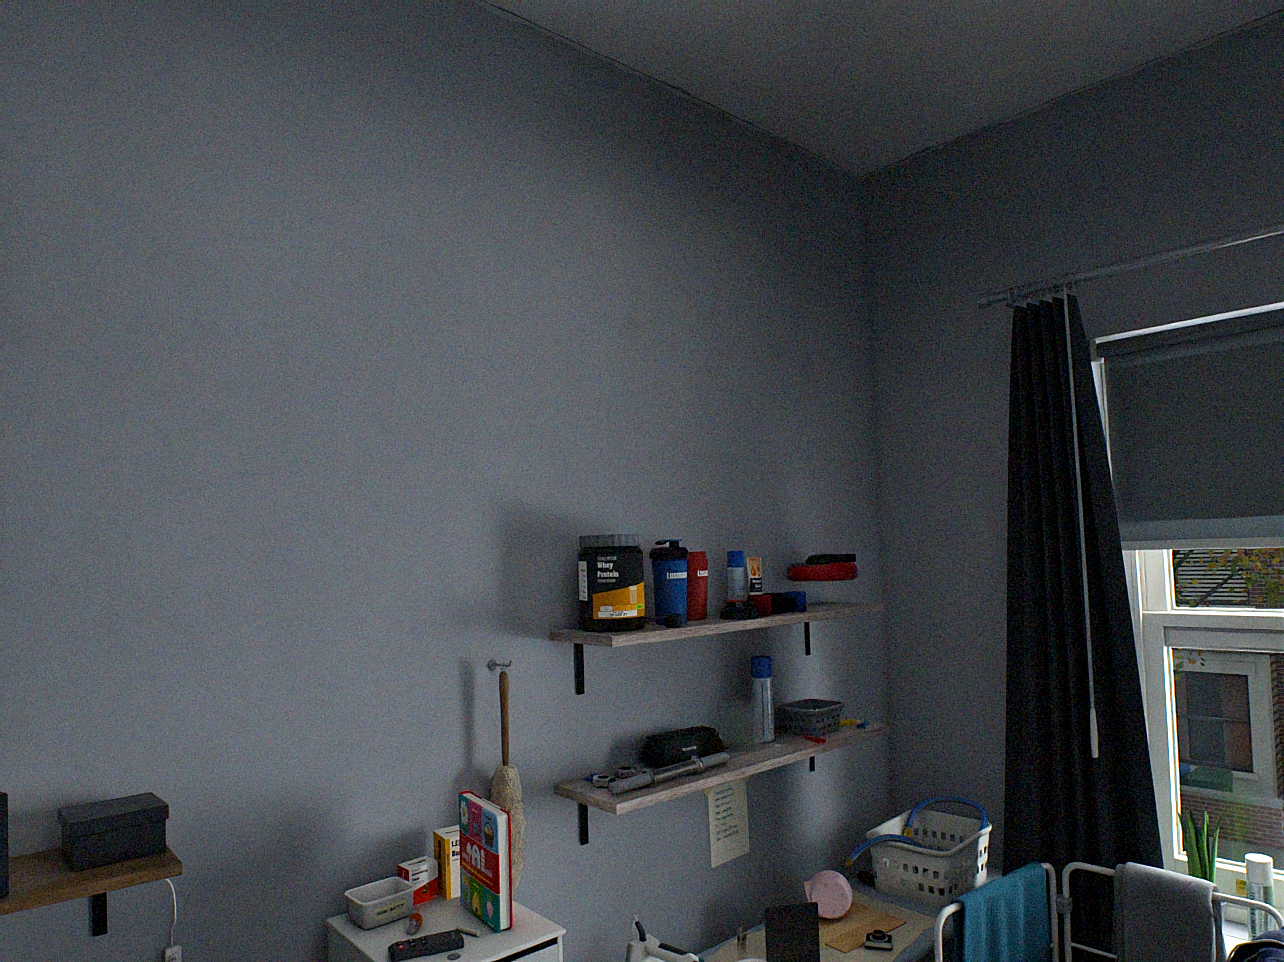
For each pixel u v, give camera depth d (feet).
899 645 8.917
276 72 5.120
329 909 4.947
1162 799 7.263
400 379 5.533
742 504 7.673
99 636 4.282
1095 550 7.015
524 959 4.492
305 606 5.007
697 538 7.255
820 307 8.716
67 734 4.150
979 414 8.313
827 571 7.479
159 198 4.628
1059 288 7.108
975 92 7.664
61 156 4.315
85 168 4.388
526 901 5.852
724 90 7.554
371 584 5.293
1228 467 6.767
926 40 6.837
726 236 7.817
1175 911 5.955
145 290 4.550
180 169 4.712
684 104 7.578
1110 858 6.685
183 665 4.538
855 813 8.460
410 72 5.745
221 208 4.850
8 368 4.101
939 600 8.584
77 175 4.361
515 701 5.926
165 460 4.558
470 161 6.019
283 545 4.950
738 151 8.034
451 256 5.858
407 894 4.865
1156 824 6.402
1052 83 7.518
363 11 5.539
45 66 4.287
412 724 5.400
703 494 7.346
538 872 5.936
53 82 4.308
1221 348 6.842
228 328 4.831
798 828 7.854
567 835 6.126
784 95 7.665
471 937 4.588
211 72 4.859
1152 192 7.144
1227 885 6.851
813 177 8.824
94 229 4.401
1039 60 7.143
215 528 4.705
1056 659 6.996
